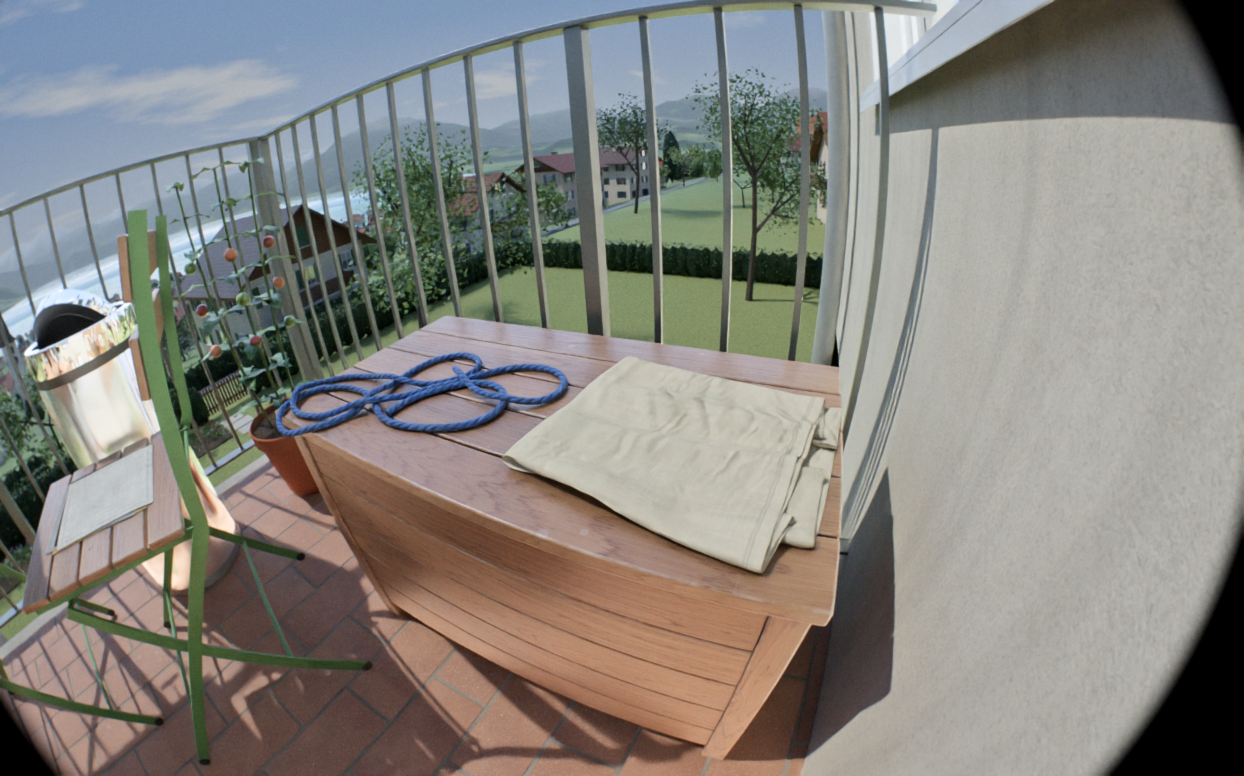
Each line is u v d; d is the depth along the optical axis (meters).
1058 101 0.156
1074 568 0.116
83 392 0.505
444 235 0.869
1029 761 0.070
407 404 0.553
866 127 1.070
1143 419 0.091
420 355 0.697
